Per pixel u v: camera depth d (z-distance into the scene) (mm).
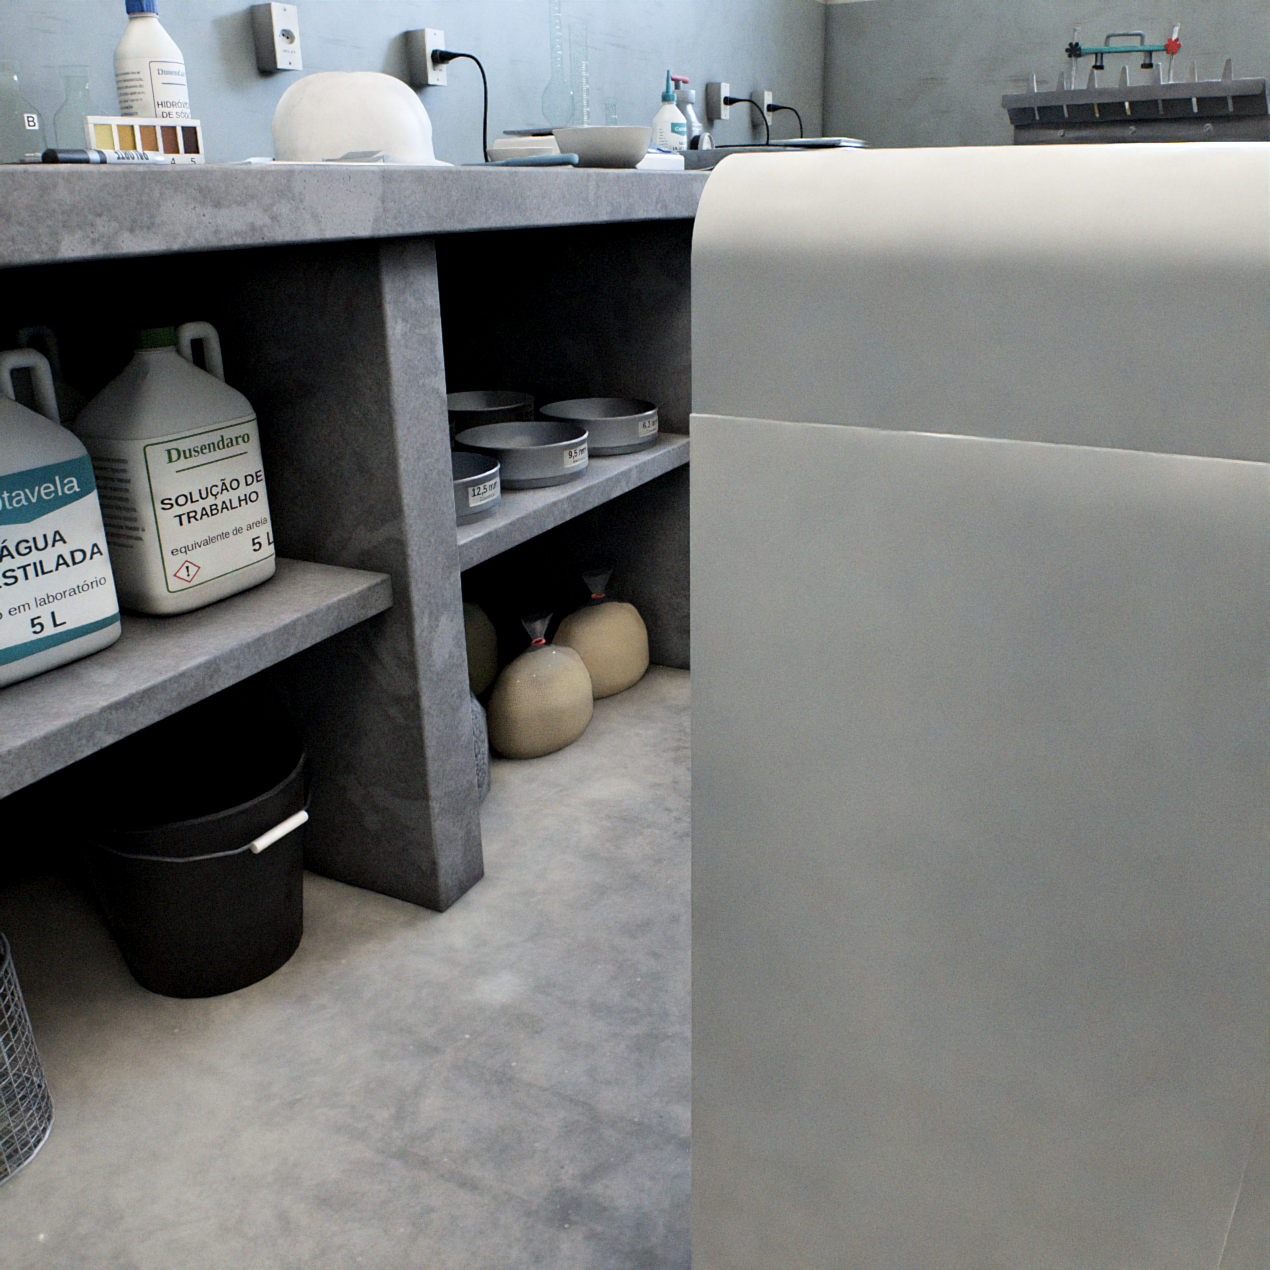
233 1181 1063
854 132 3998
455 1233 1006
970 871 496
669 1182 1057
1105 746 448
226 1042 1247
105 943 1419
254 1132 1122
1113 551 422
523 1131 1120
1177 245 383
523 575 2313
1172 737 434
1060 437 422
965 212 418
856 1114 572
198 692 1080
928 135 3889
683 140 2467
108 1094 1171
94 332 1416
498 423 1990
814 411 467
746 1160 622
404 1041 1246
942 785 489
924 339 436
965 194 419
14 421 1002
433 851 1439
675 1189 1049
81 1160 1087
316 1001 1311
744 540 498
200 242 929
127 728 1011
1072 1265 536
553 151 2032
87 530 1062
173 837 1204
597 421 1863
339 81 1494
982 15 3685
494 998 1312
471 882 1521
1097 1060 494
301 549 1371
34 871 1578
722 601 514
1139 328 397
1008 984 504
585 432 1771
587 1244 993
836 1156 588
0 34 1380
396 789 1432
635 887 1520
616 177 1518
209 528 1199
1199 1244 498
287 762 1423
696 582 517
